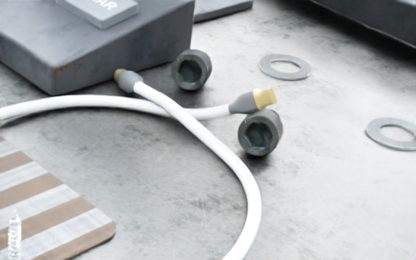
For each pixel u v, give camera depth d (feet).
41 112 1.637
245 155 1.584
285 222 1.415
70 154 1.521
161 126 1.642
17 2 1.850
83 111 1.658
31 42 1.721
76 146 1.546
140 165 1.515
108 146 1.558
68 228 1.326
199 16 2.087
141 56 1.809
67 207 1.373
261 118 1.541
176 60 1.744
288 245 1.363
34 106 1.614
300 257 1.340
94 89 1.741
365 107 1.805
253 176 1.525
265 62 1.929
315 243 1.375
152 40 1.812
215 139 1.575
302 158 1.598
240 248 1.306
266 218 1.419
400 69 1.989
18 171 1.445
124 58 1.776
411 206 1.500
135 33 1.766
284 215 1.432
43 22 1.782
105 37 1.729
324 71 1.936
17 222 1.143
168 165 1.525
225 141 1.620
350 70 1.956
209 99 1.759
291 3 2.278
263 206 1.448
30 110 1.610
